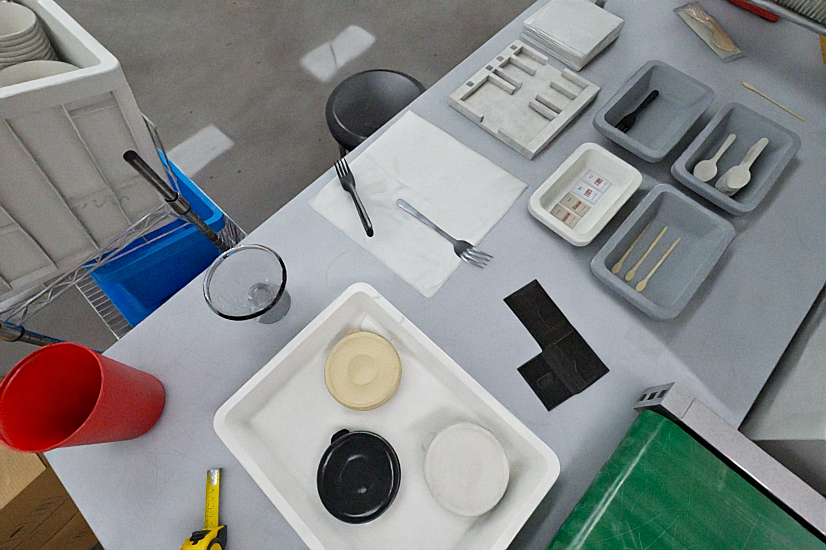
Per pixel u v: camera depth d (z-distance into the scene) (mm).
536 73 855
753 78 853
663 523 484
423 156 785
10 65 772
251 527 548
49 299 826
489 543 501
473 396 571
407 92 1213
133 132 779
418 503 552
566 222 716
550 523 546
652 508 490
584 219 721
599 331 647
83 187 790
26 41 768
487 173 768
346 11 2138
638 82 799
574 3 900
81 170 767
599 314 658
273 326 657
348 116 1179
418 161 781
